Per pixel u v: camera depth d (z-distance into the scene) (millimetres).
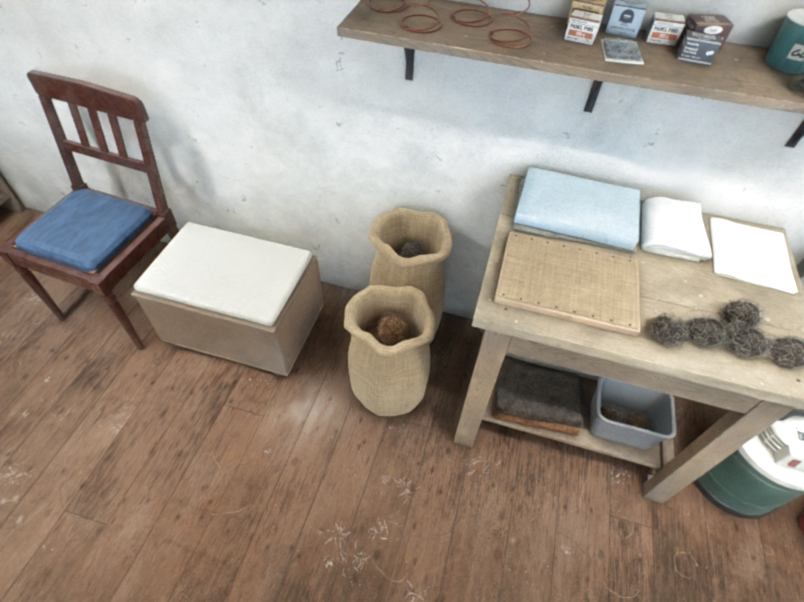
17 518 1677
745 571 1658
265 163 1929
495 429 1939
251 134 1843
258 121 1790
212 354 2021
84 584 1564
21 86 1993
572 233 1435
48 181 2407
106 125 2020
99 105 1752
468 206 1806
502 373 1811
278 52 1570
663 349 1226
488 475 1824
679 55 1140
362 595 1570
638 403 1796
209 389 2002
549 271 1344
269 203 2087
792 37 1083
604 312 1261
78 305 2242
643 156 1487
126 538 1649
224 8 1514
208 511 1710
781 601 1608
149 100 1861
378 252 1805
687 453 1547
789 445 1507
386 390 1739
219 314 1767
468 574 1618
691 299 1332
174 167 2089
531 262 1363
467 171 1697
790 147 1353
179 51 1669
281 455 1842
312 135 1768
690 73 1109
